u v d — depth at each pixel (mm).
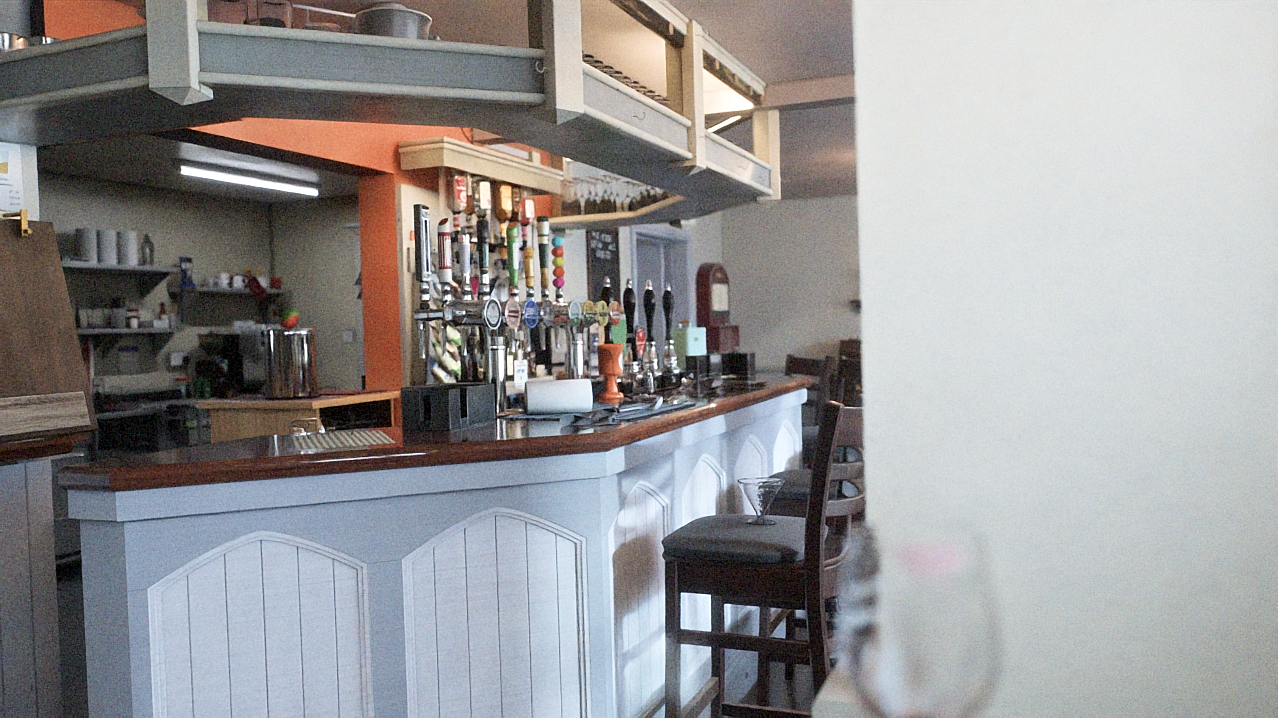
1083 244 917
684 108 3402
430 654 2288
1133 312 903
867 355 997
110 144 5228
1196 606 893
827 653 2327
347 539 2197
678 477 2945
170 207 6830
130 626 2035
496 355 2882
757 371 8666
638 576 2689
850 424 2329
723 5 3246
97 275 6291
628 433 2484
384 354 4378
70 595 5154
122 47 2226
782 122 5186
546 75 2474
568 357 3391
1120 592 916
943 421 971
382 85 2321
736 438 3509
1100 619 923
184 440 6092
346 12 3201
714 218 8574
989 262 949
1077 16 912
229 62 2208
